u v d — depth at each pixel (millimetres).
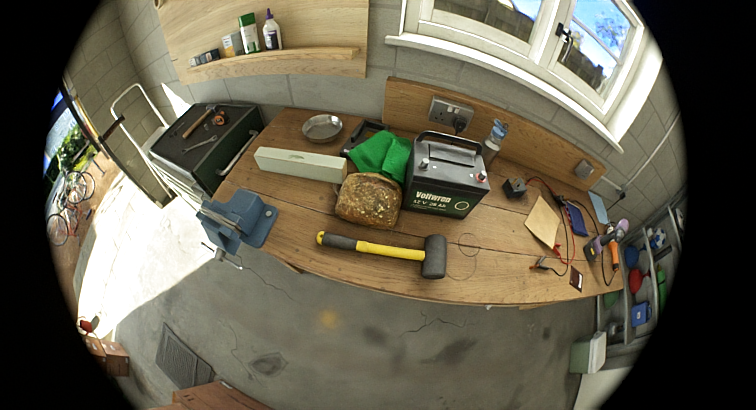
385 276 422
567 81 449
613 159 419
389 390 744
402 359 885
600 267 354
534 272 403
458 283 408
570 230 480
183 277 1025
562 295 338
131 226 1146
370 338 977
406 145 638
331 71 635
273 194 543
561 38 335
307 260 435
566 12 232
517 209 540
